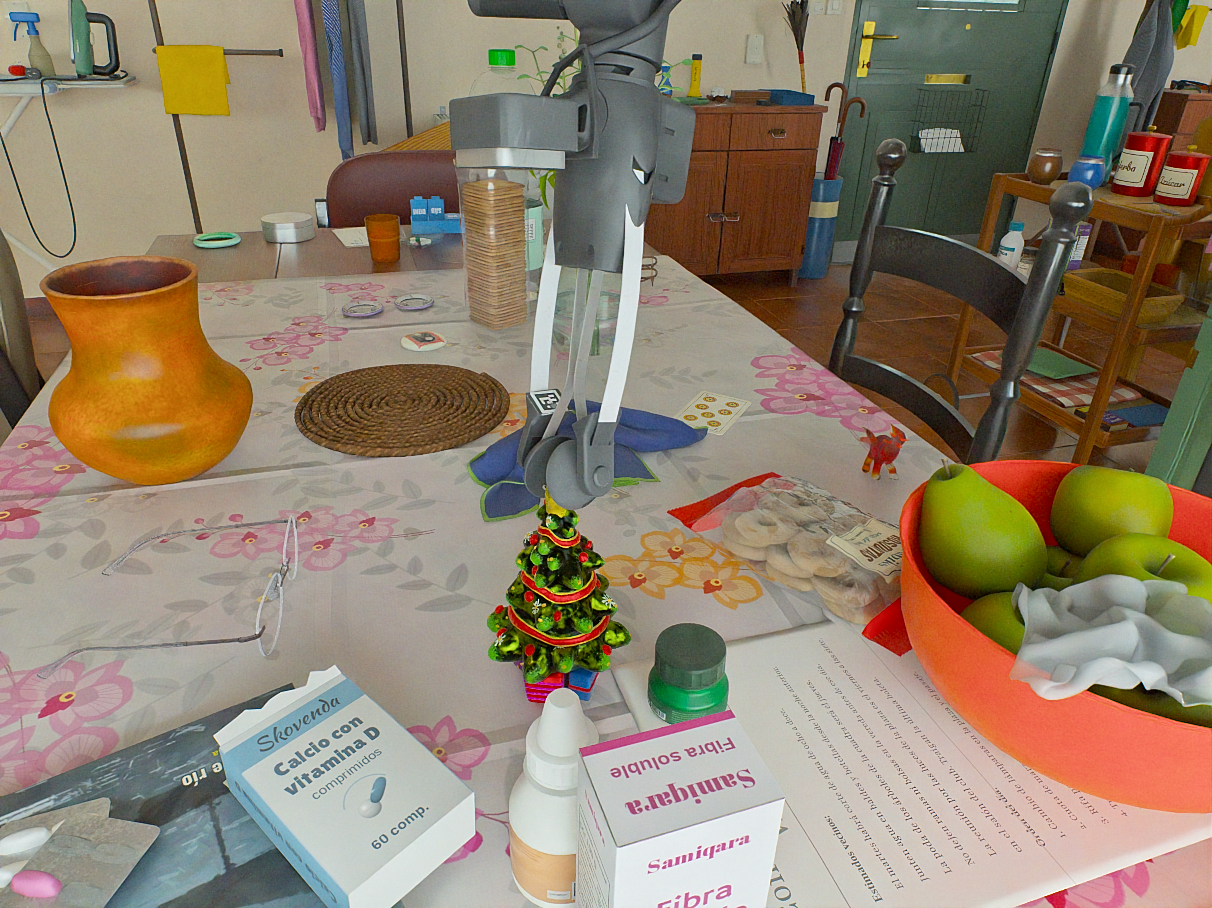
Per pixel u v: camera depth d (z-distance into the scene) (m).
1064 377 2.400
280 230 1.458
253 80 3.118
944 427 1.180
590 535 0.681
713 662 0.487
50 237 3.158
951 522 0.489
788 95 3.451
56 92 2.682
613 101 0.415
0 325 1.090
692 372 0.994
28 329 1.151
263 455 0.785
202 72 2.689
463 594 0.609
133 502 0.706
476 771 0.469
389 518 0.696
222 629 0.568
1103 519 0.505
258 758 0.410
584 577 0.494
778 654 0.559
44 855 0.395
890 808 0.453
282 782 0.400
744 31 3.577
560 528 0.476
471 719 0.503
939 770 0.476
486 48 3.306
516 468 0.755
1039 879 0.418
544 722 0.366
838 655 0.560
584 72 0.420
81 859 0.393
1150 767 0.380
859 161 4.033
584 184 0.428
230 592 0.603
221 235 1.480
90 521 0.679
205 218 3.287
